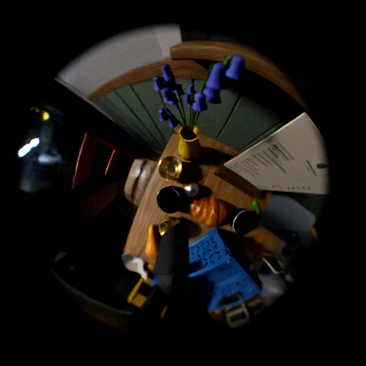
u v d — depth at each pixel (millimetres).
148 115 300
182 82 109
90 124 955
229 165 166
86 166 301
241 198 199
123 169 1211
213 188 222
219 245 139
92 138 265
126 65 70
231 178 171
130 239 290
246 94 69
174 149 251
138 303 191
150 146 917
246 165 119
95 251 1213
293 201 79
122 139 1249
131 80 118
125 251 301
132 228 286
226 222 208
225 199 212
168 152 255
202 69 64
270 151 56
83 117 773
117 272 1371
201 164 231
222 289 146
